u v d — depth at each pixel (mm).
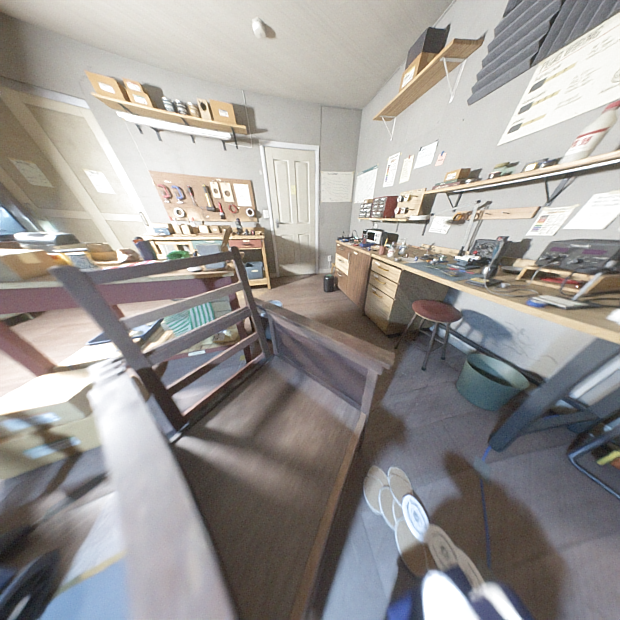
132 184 2410
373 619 629
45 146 2193
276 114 2431
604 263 797
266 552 512
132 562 297
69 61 2007
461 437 1017
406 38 1732
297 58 1852
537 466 946
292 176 2763
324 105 2517
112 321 567
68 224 2512
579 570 738
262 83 2163
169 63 2025
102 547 764
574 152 893
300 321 826
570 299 778
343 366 776
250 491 599
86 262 900
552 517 822
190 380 757
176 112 2157
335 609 637
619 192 930
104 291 959
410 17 1585
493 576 699
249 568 497
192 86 2188
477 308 1443
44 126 2145
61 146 2212
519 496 855
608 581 733
